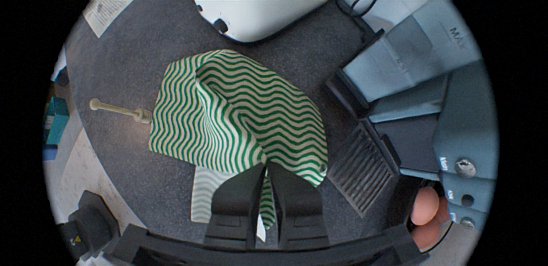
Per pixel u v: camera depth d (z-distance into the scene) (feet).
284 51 0.740
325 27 0.774
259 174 0.334
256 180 0.298
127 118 0.629
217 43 0.694
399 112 0.438
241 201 0.224
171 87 0.657
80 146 0.770
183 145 0.668
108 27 0.570
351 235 0.798
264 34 0.640
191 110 0.677
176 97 0.665
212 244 0.177
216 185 0.661
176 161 0.673
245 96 0.620
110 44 0.586
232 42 0.704
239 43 0.681
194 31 0.675
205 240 0.182
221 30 0.567
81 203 0.733
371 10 0.708
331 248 0.184
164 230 0.657
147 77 0.644
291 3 0.516
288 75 0.742
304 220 0.217
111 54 0.593
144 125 0.647
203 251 0.168
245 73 0.633
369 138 0.661
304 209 0.223
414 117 0.403
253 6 0.437
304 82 0.753
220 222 0.209
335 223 0.780
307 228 0.204
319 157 0.637
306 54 0.756
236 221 0.213
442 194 0.719
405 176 0.797
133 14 0.603
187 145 0.668
